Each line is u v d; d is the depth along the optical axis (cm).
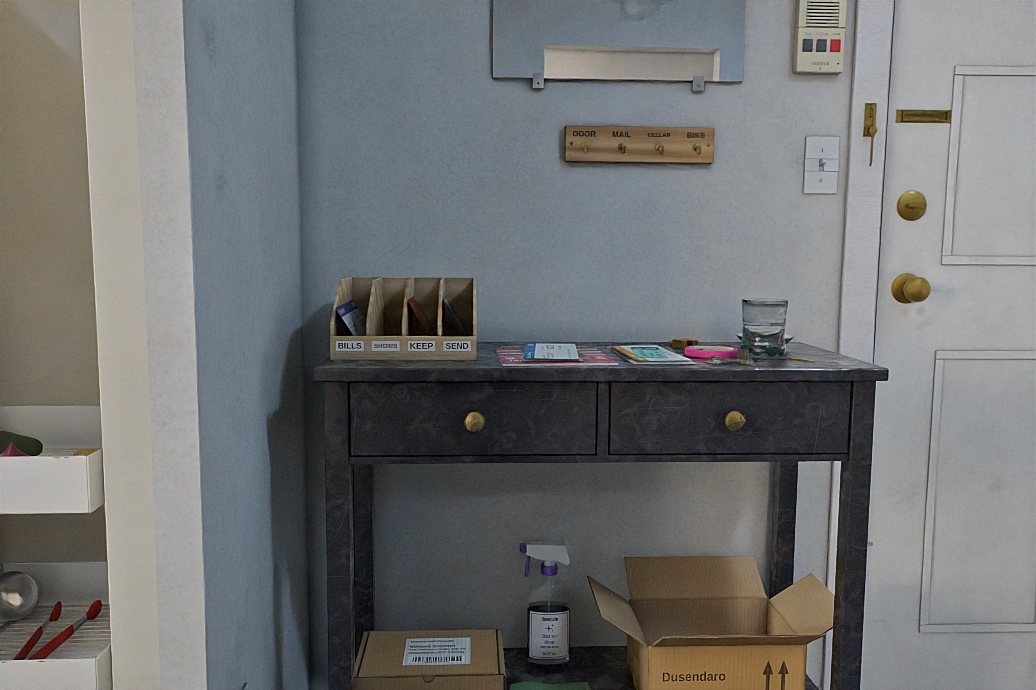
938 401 186.0
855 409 144.8
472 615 185.9
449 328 172.4
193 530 111.5
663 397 143.2
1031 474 189.6
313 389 178.4
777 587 181.6
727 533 187.0
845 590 148.5
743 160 177.9
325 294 176.3
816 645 191.1
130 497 110.6
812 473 186.5
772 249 180.4
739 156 177.8
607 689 166.1
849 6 175.6
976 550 191.0
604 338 180.6
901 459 187.6
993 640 193.6
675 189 177.8
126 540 111.2
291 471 165.7
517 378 139.6
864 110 176.7
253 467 136.9
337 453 140.8
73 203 171.5
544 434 142.8
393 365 141.4
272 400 149.8
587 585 186.6
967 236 182.7
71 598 159.8
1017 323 185.5
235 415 126.5
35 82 168.5
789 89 176.8
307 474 180.3
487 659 160.3
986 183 181.6
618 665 175.6
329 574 143.0
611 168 176.6
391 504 182.1
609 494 184.5
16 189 170.6
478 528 183.8
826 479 186.9
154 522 111.1
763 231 179.9
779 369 141.9
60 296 173.4
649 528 185.9
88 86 104.6
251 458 135.7
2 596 154.4
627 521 185.4
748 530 187.2
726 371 141.4
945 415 187.0
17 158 169.9
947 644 193.1
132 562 111.6
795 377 142.2
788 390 144.2
